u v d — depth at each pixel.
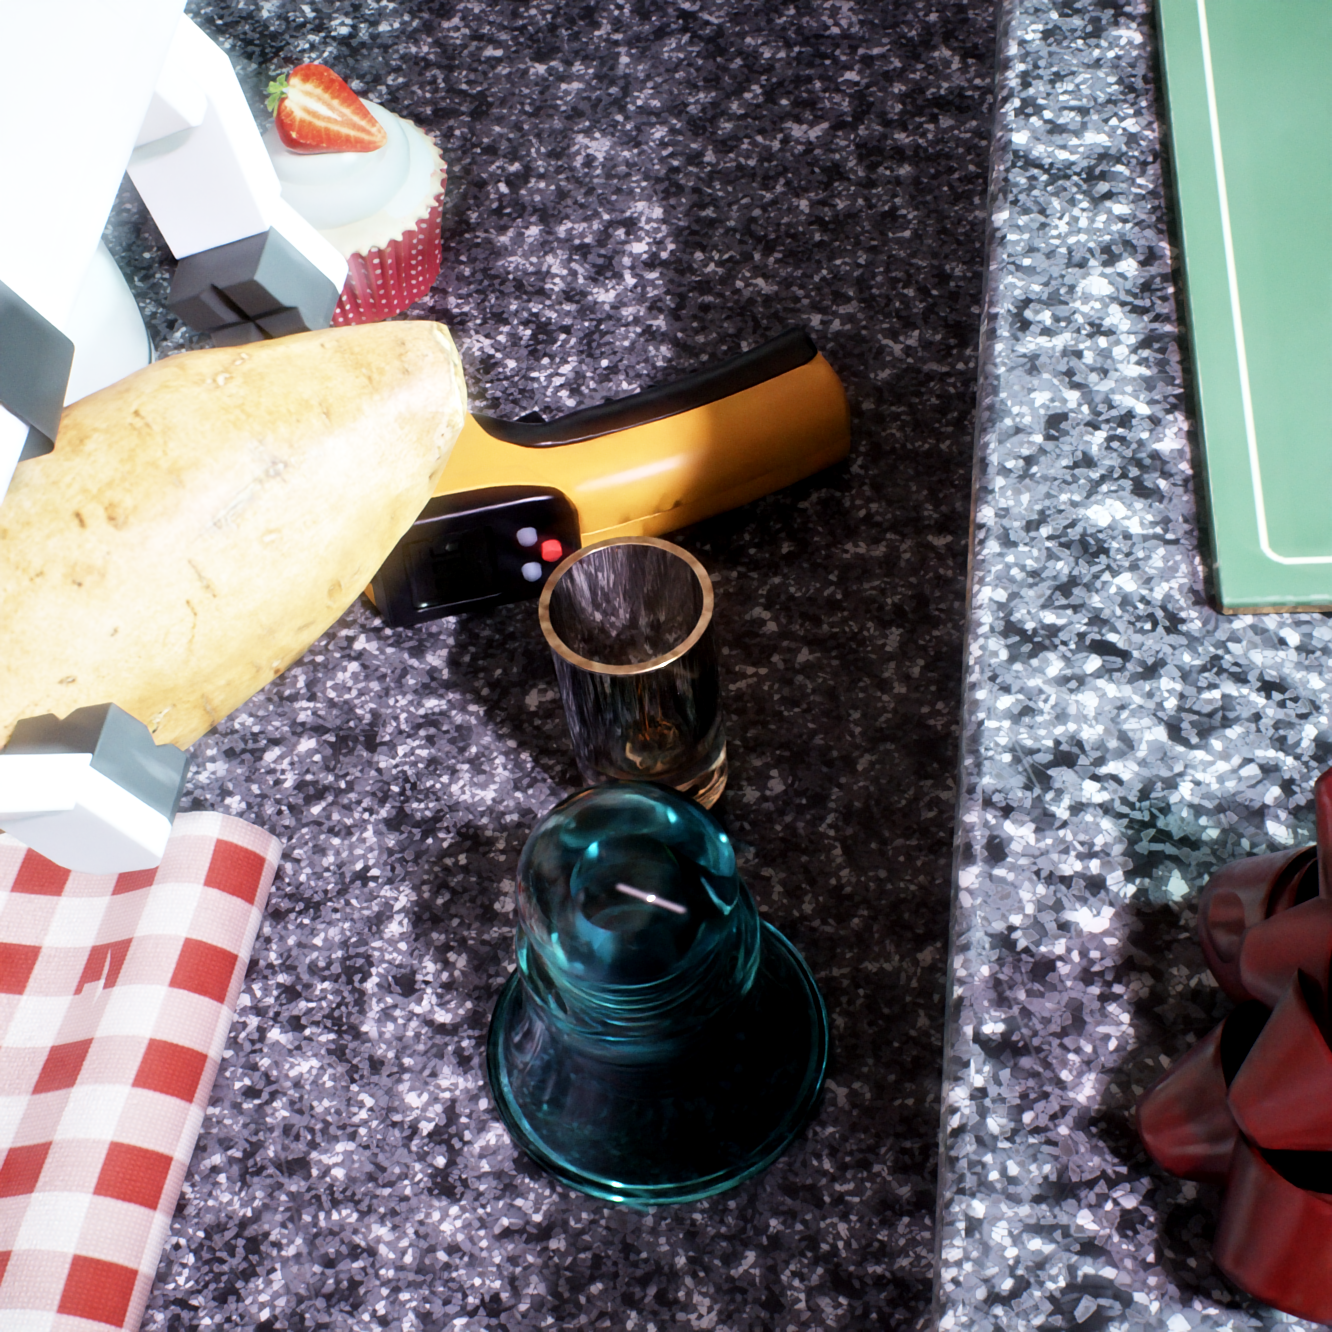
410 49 0.950
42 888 0.739
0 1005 0.720
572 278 0.874
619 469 0.774
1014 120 0.609
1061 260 0.581
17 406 0.323
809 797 0.743
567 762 0.758
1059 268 0.580
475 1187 0.681
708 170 0.899
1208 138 0.592
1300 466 0.534
